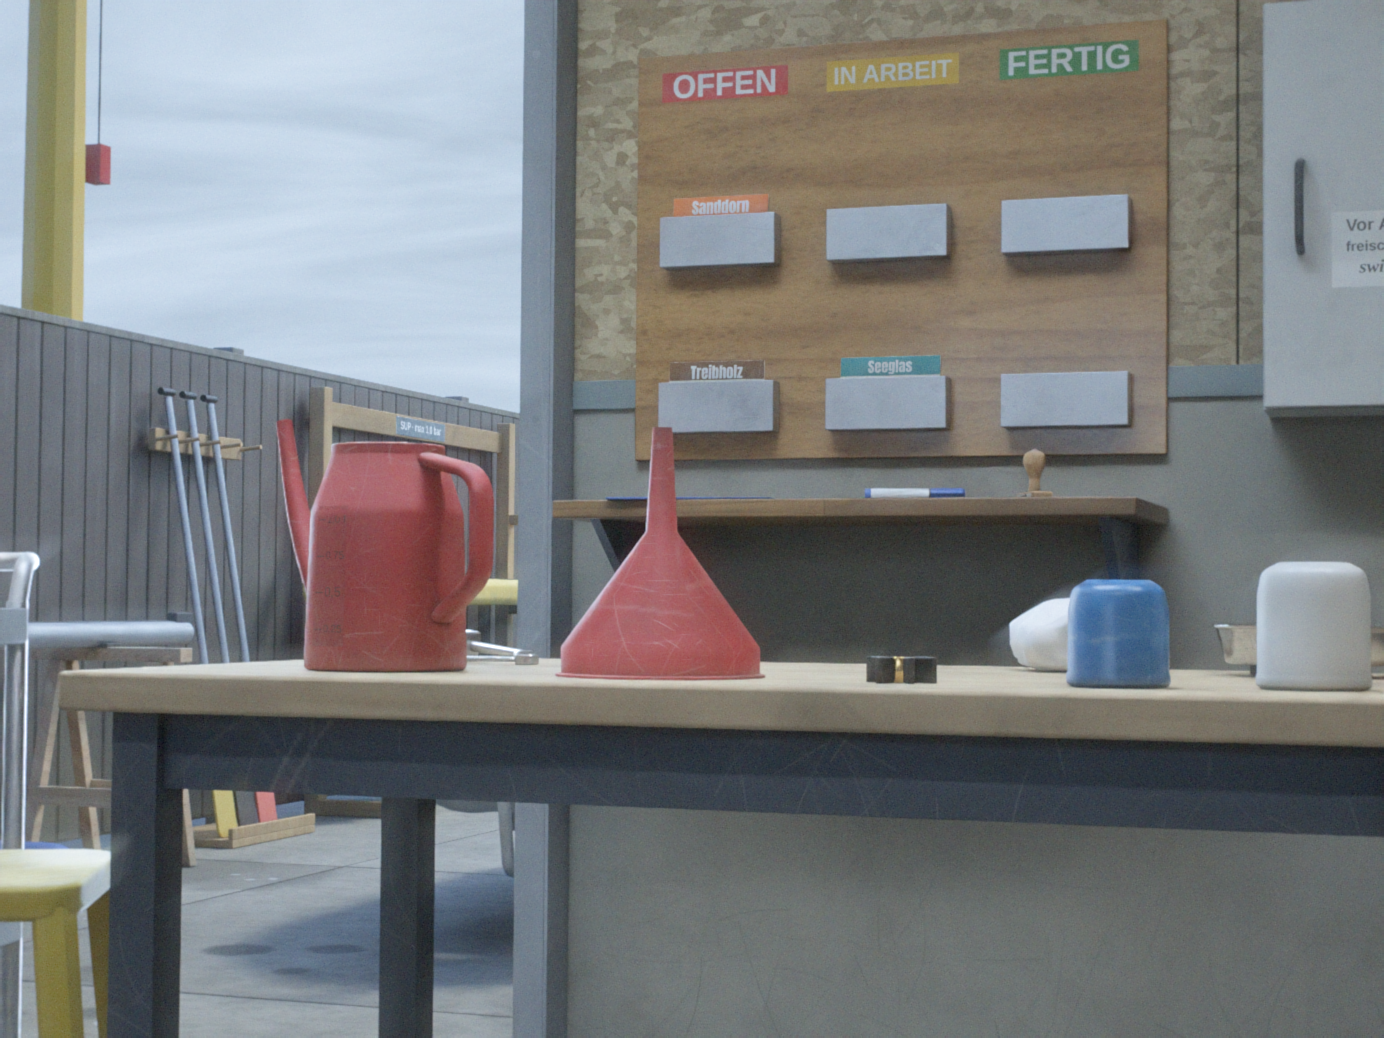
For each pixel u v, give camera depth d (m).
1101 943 3.127
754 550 3.311
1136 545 3.102
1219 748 1.447
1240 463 3.090
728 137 3.333
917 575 3.230
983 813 1.495
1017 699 1.451
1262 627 1.521
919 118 3.240
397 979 2.122
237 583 8.199
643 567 1.652
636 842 3.354
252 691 1.631
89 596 7.620
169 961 1.705
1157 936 3.103
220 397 8.447
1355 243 2.917
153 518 8.003
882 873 3.231
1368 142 2.917
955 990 3.191
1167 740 1.421
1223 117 3.115
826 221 3.279
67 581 7.498
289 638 8.948
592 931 3.371
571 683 1.552
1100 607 1.512
